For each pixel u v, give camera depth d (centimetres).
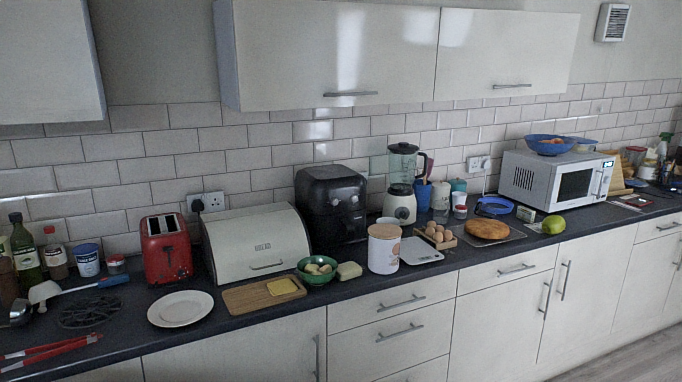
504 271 189.1
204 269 163.5
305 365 154.9
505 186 241.6
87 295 146.5
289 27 140.9
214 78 167.6
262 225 163.2
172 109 163.6
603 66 265.4
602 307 236.1
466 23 171.0
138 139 161.7
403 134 214.7
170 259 148.0
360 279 157.4
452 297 179.1
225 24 144.0
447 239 182.7
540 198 221.6
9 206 150.6
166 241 146.4
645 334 271.0
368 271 163.1
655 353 257.3
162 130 164.7
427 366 185.8
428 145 223.5
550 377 236.4
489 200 235.0
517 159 231.3
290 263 163.1
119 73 153.2
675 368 245.9
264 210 172.1
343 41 150.6
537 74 196.7
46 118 119.6
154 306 137.5
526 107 246.4
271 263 159.5
